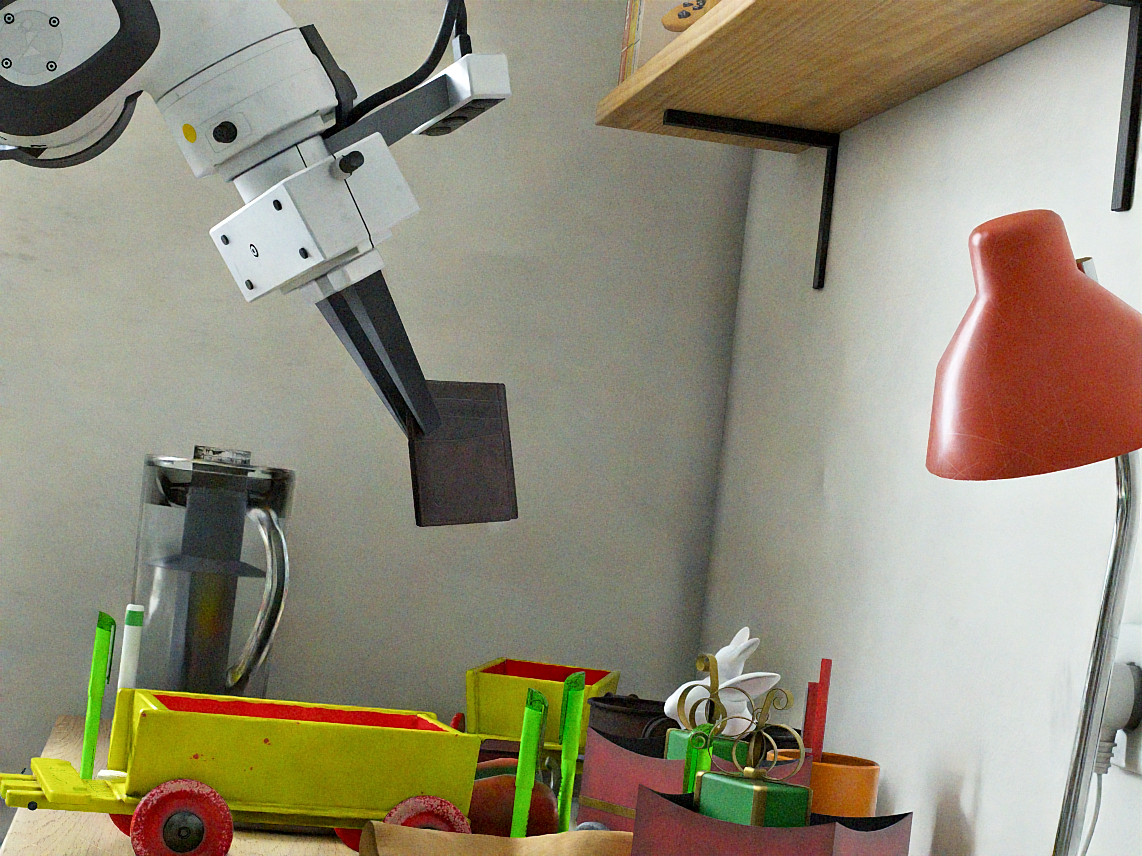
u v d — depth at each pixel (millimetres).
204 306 2162
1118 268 1336
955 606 1543
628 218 2241
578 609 2227
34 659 2128
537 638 2219
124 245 2148
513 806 1497
